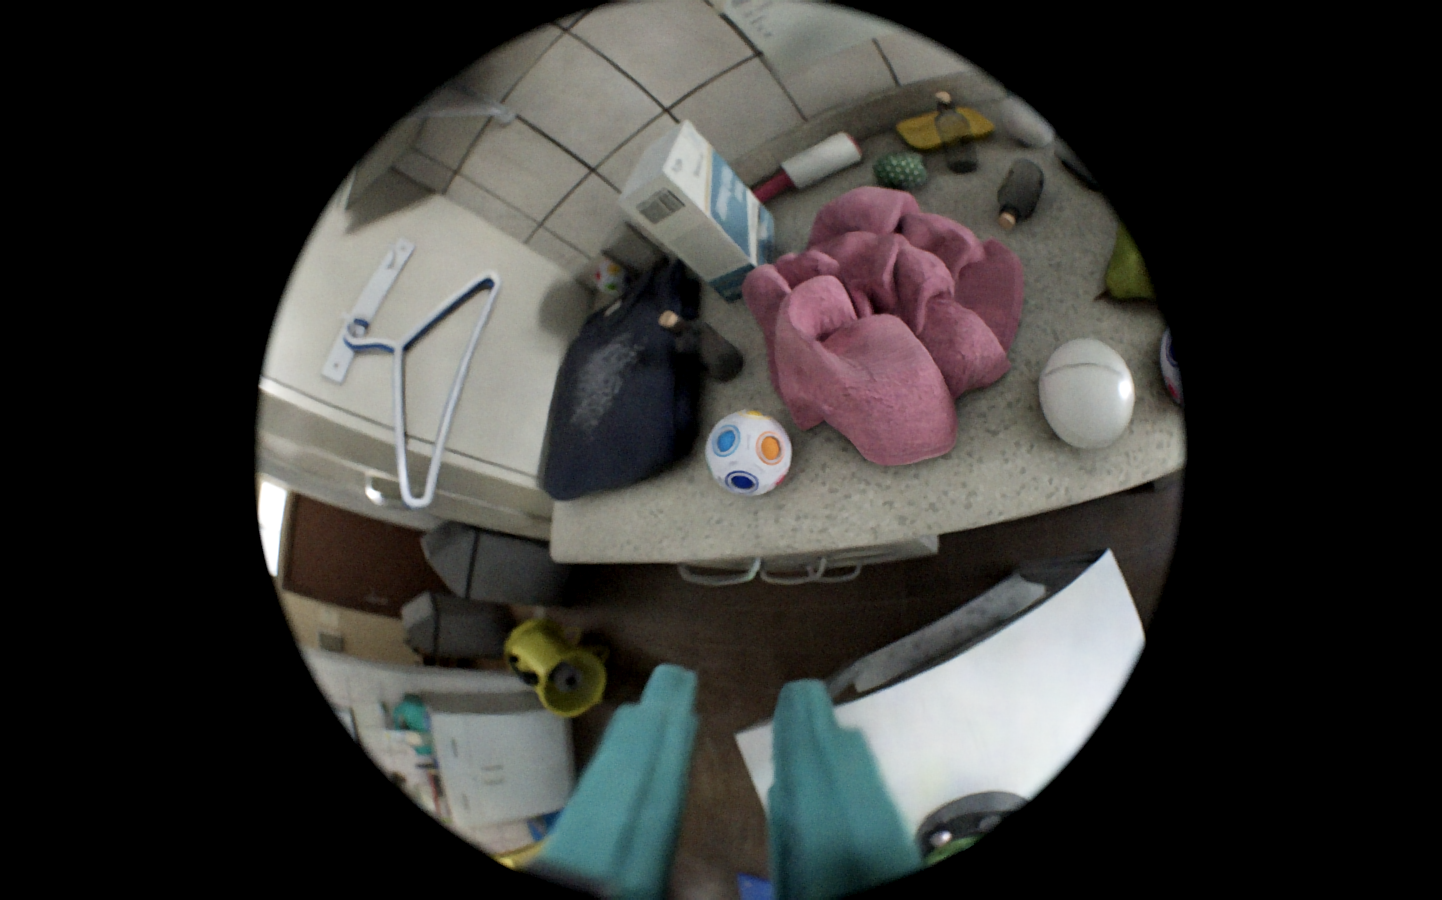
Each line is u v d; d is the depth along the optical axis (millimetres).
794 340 249
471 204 452
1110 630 203
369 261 311
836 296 248
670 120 376
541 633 1504
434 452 361
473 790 953
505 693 1592
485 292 491
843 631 1013
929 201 289
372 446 352
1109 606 214
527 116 326
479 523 923
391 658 2135
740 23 225
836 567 1098
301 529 1706
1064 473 173
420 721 1008
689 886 843
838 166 366
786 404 309
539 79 272
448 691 1343
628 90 320
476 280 432
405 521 1541
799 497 298
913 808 257
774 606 1181
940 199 281
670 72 299
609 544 426
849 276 285
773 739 82
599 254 611
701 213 295
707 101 348
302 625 1421
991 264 213
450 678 1381
